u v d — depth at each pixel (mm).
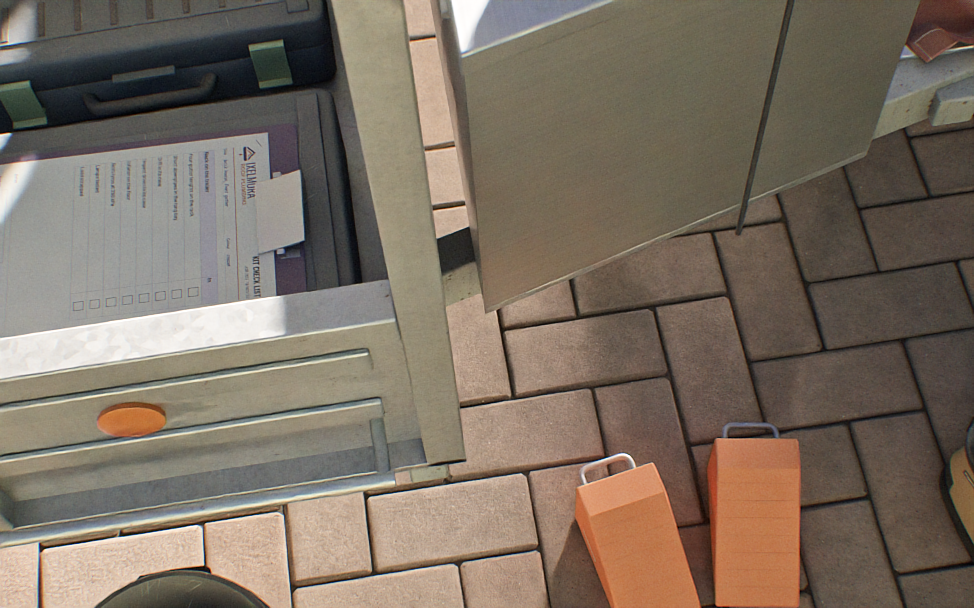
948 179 2125
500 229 1368
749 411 1954
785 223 2107
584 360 2006
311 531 1899
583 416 1962
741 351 2001
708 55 1268
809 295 2043
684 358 2000
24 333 1316
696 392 1973
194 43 1498
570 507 1897
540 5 1126
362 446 1365
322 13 1503
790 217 2106
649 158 1376
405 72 828
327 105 1436
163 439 1269
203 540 1905
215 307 1107
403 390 1269
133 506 1350
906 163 2145
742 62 1303
